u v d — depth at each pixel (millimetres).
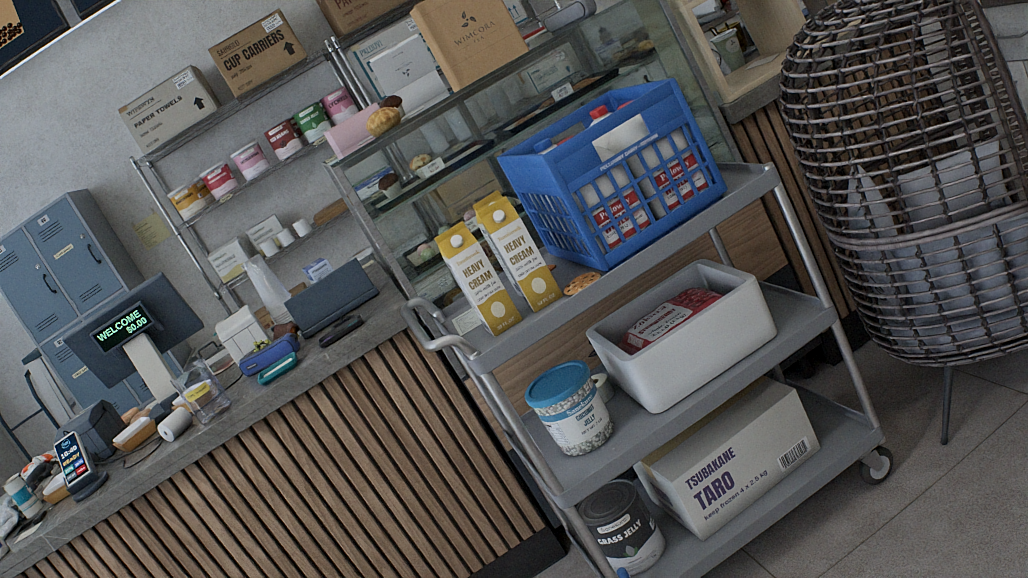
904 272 1679
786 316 1874
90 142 4270
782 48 2395
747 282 1779
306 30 4502
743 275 1822
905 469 1924
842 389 2368
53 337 3970
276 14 4056
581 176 1603
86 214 4017
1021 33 1887
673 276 2032
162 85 3954
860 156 2107
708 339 1768
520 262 1646
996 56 1418
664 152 1660
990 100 2128
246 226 4601
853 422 1961
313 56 4209
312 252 4734
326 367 2019
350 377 2078
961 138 2329
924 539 1693
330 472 2106
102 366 2339
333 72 4587
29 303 3905
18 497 2093
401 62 2450
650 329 1873
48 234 3879
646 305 2018
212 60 4386
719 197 1719
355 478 2127
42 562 1925
